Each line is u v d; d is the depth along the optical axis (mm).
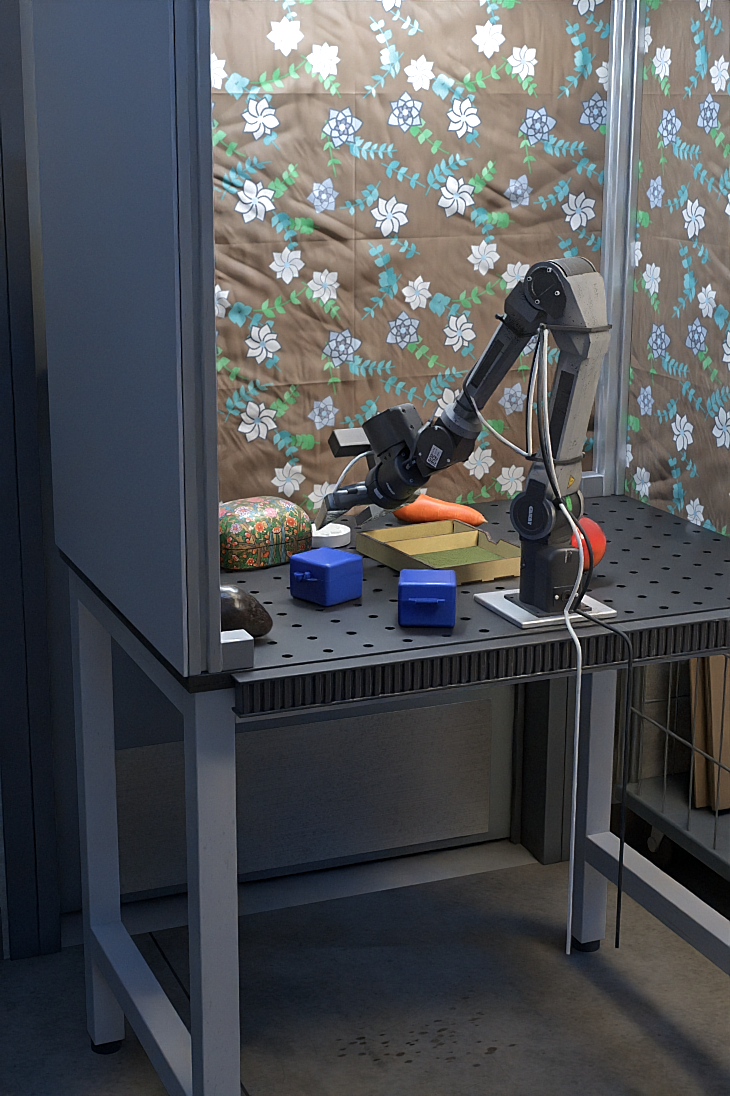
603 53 2668
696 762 3186
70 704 3020
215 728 1996
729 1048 2711
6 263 2687
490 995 2866
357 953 3002
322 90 2508
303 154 2520
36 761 2900
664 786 3181
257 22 2447
